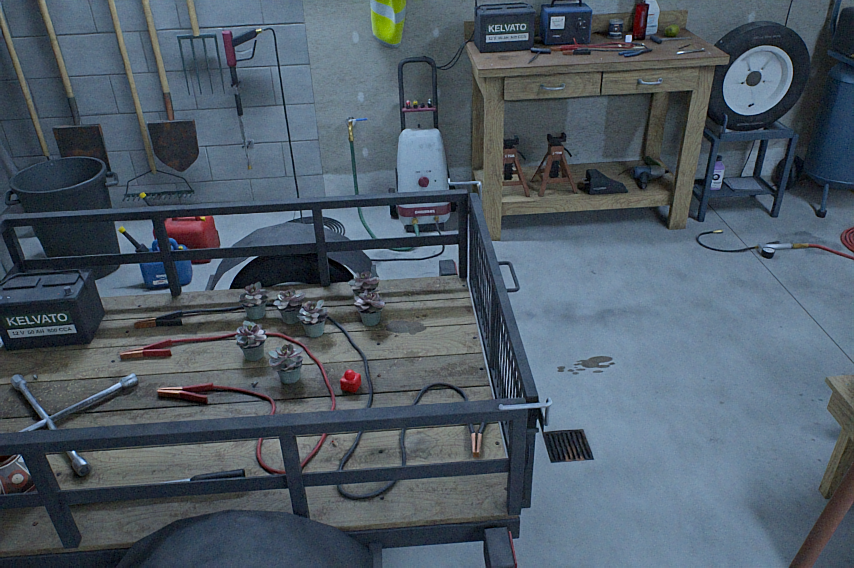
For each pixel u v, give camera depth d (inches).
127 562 60.30
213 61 142.18
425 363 83.72
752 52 134.83
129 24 137.45
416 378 81.48
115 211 90.91
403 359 84.48
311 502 66.84
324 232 95.30
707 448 95.52
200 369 84.07
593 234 146.22
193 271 139.14
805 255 136.44
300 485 60.94
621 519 86.27
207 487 60.99
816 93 154.16
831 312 120.58
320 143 152.72
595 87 128.76
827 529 44.88
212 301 96.31
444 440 73.08
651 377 108.08
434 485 68.11
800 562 46.82
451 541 66.19
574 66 125.70
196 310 93.63
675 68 127.88
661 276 131.89
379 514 65.42
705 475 91.60
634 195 143.53
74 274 89.70
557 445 96.93
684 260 136.40
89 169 138.21
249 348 83.85
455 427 74.62
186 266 133.64
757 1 142.98
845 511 44.02
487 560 62.49
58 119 146.28
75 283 87.68
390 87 147.30
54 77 141.87
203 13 137.25
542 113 152.45
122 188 155.20
